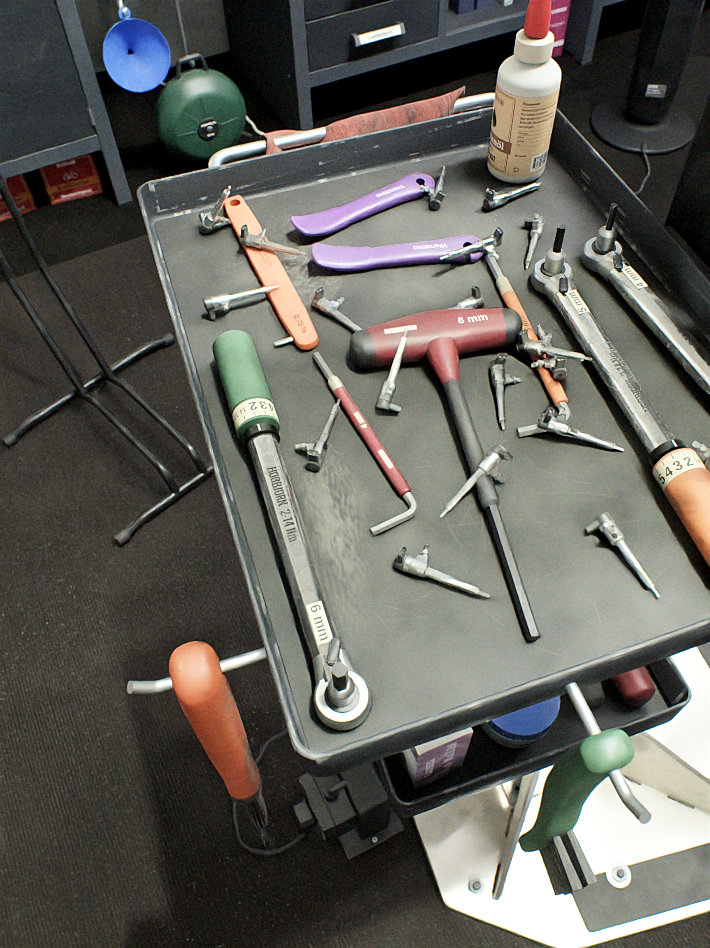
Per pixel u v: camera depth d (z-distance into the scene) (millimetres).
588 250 518
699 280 485
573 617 384
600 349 463
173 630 1446
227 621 1453
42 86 1857
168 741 1330
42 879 1211
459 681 368
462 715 336
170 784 1289
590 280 522
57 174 2141
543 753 658
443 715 330
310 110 2227
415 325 473
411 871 1202
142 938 1160
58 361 1664
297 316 501
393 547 410
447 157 606
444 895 1171
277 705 1360
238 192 581
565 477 432
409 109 615
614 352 459
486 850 1204
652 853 1192
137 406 1759
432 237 552
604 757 325
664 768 1168
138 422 1733
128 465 1666
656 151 2227
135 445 1582
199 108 2065
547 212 564
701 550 390
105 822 1257
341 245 550
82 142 2002
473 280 525
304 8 2004
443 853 1204
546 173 591
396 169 599
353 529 417
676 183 2162
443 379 460
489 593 393
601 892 1163
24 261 2068
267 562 408
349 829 1129
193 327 508
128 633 1446
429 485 432
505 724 633
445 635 381
